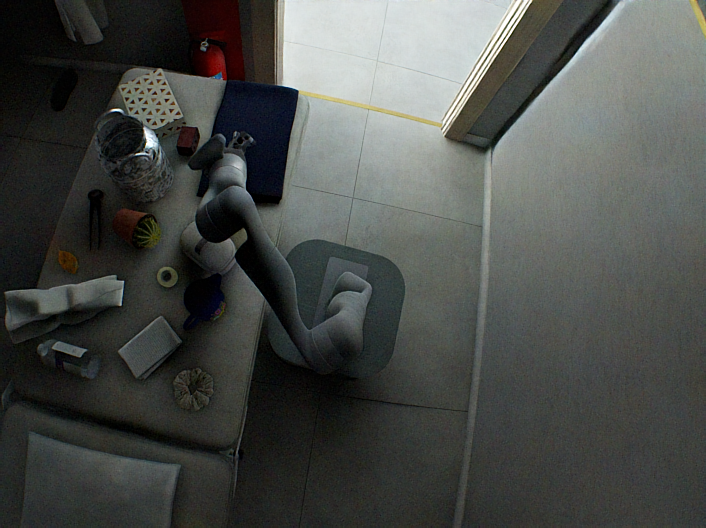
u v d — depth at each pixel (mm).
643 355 855
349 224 1889
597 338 1040
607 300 1030
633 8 1025
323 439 1603
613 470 848
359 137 2032
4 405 900
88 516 791
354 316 833
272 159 1204
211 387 999
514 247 1652
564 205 1330
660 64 910
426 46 2307
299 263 1488
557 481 1042
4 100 1749
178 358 1019
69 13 1291
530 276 1481
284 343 1398
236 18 1496
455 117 1957
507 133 1903
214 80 1285
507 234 1738
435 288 1874
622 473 816
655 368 808
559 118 1434
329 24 2230
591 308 1093
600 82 1189
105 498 814
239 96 1248
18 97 1769
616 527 775
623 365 915
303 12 2227
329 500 1533
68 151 1743
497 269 1775
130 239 1002
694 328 723
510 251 1682
